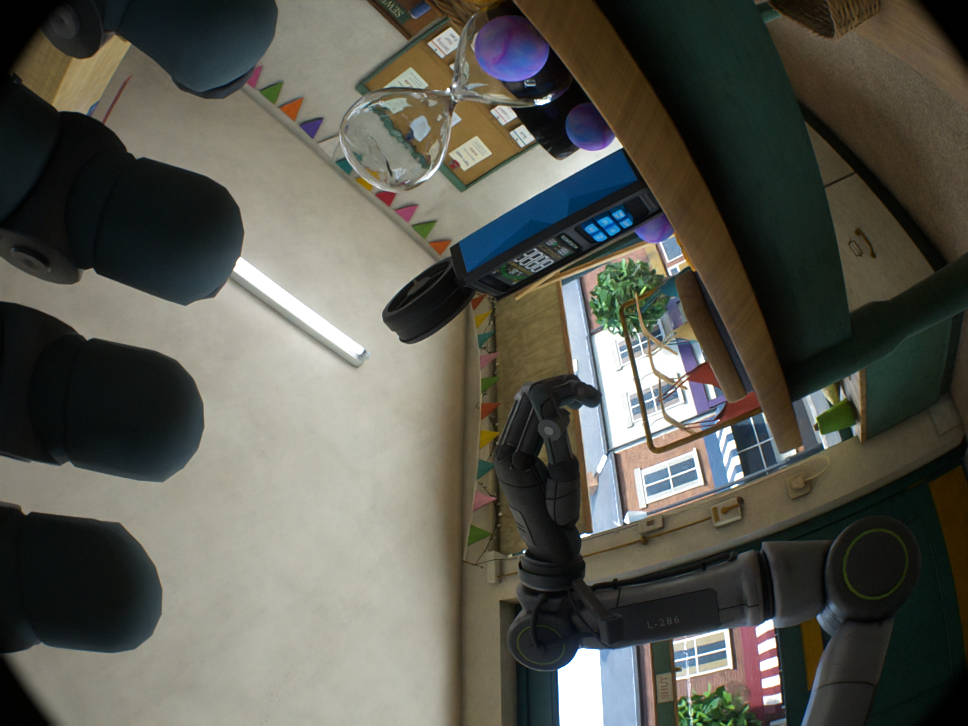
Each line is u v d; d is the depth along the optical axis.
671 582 0.441
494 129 2.670
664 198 0.240
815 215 0.289
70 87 0.443
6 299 1.016
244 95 2.345
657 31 0.207
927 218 1.033
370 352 2.511
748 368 0.347
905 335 0.365
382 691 1.690
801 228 0.299
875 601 0.302
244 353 1.860
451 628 2.162
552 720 1.820
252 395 1.822
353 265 2.658
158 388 0.050
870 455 1.470
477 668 2.038
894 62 0.744
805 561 0.377
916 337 1.064
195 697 1.100
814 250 0.313
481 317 3.202
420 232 3.226
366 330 2.550
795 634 1.434
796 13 0.621
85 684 0.821
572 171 2.896
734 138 0.253
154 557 1.231
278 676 1.384
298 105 2.464
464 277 0.331
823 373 0.402
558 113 0.365
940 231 0.976
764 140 0.251
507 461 0.447
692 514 1.851
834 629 0.353
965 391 1.139
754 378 0.355
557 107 0.362
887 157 1.125
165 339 1.563
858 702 0.257
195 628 1.233
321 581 1.731
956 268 0.325
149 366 0.051
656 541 1.888
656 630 0.423
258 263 2.086
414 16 2.052
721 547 1.755
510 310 3.278
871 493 1.491
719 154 0.262
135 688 0.953
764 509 1.667
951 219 0.872
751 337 0.320
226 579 1.414
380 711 1.629
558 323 2.939
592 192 0.288
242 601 1.424
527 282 0.354
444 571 2.300
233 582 1.431
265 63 2.244
